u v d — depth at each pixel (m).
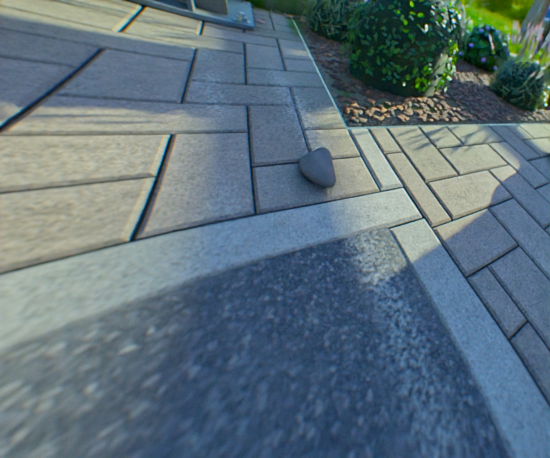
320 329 0.237
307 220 0.334
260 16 0.973
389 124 0.635
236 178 0.340
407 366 0.239
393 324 0.267
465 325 0.294
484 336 0.290
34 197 0.260
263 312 0.232
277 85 0.590
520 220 0.510
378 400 0.213
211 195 0.306
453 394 0.234
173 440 0.176
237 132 0.419
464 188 0.531
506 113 1.048
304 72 0.702
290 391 0.200
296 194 0.362
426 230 0.402
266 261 0.269
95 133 0.330
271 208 0.328
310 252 0.299
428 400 0.224
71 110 0.346
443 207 0.467
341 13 0.987
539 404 0.255
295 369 0.210
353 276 0.296
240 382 0.196
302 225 0.325
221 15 0.778
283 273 0.266
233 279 0.244
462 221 0.449
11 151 0.289
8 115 0.322
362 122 0.596
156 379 0.190
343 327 0.246
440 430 0.213
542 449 0.232
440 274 0.344
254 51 0.692
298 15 1.188
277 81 0.601
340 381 0.213
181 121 0.387
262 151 0.401
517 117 1.063
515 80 1.156
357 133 0.549
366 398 0.211
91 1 0.592
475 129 0.800
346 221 0.359
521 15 17.728
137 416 0.180
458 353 0.265
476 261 0.385
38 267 0.224
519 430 0.234
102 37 0.496
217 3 0.772
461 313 0.306
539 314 0.342
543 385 0.271
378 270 0.315
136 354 0.196
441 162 0.580
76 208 0.259
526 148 0.832
